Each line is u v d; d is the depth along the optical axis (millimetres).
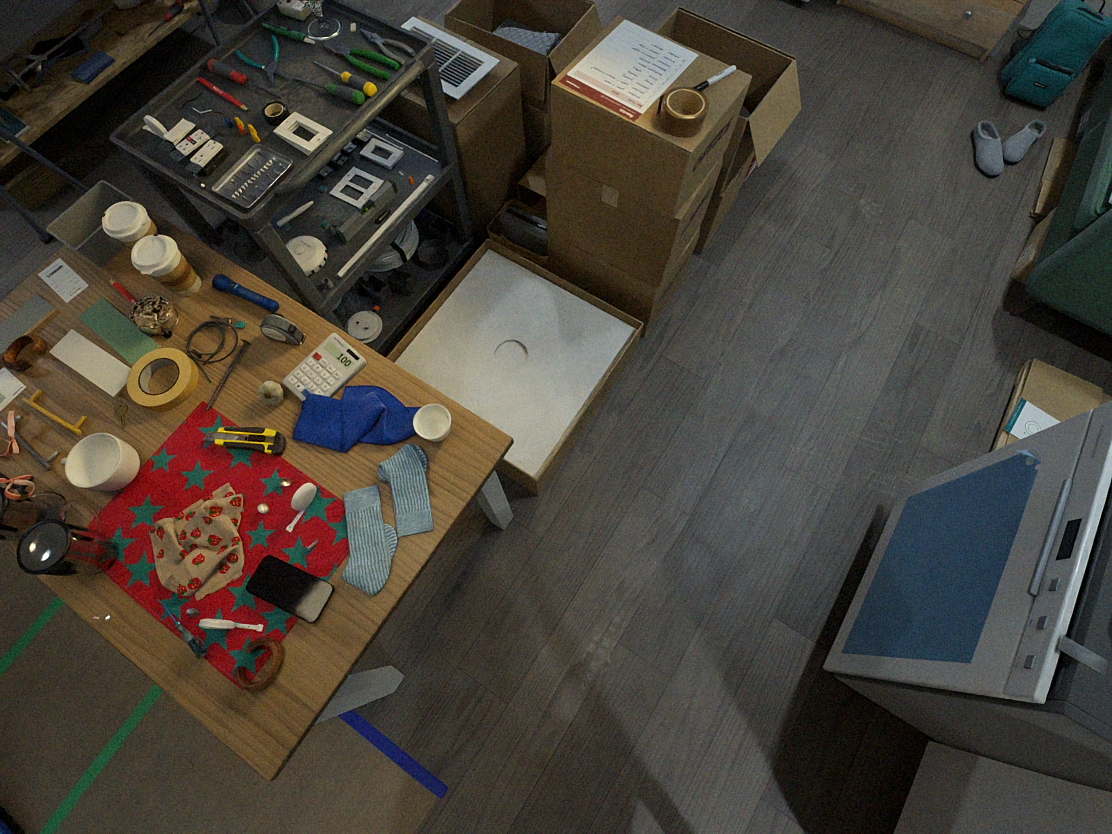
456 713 1568
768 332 1998
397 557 990
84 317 1159
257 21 1328
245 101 1254
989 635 969
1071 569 877
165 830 1464
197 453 1059
